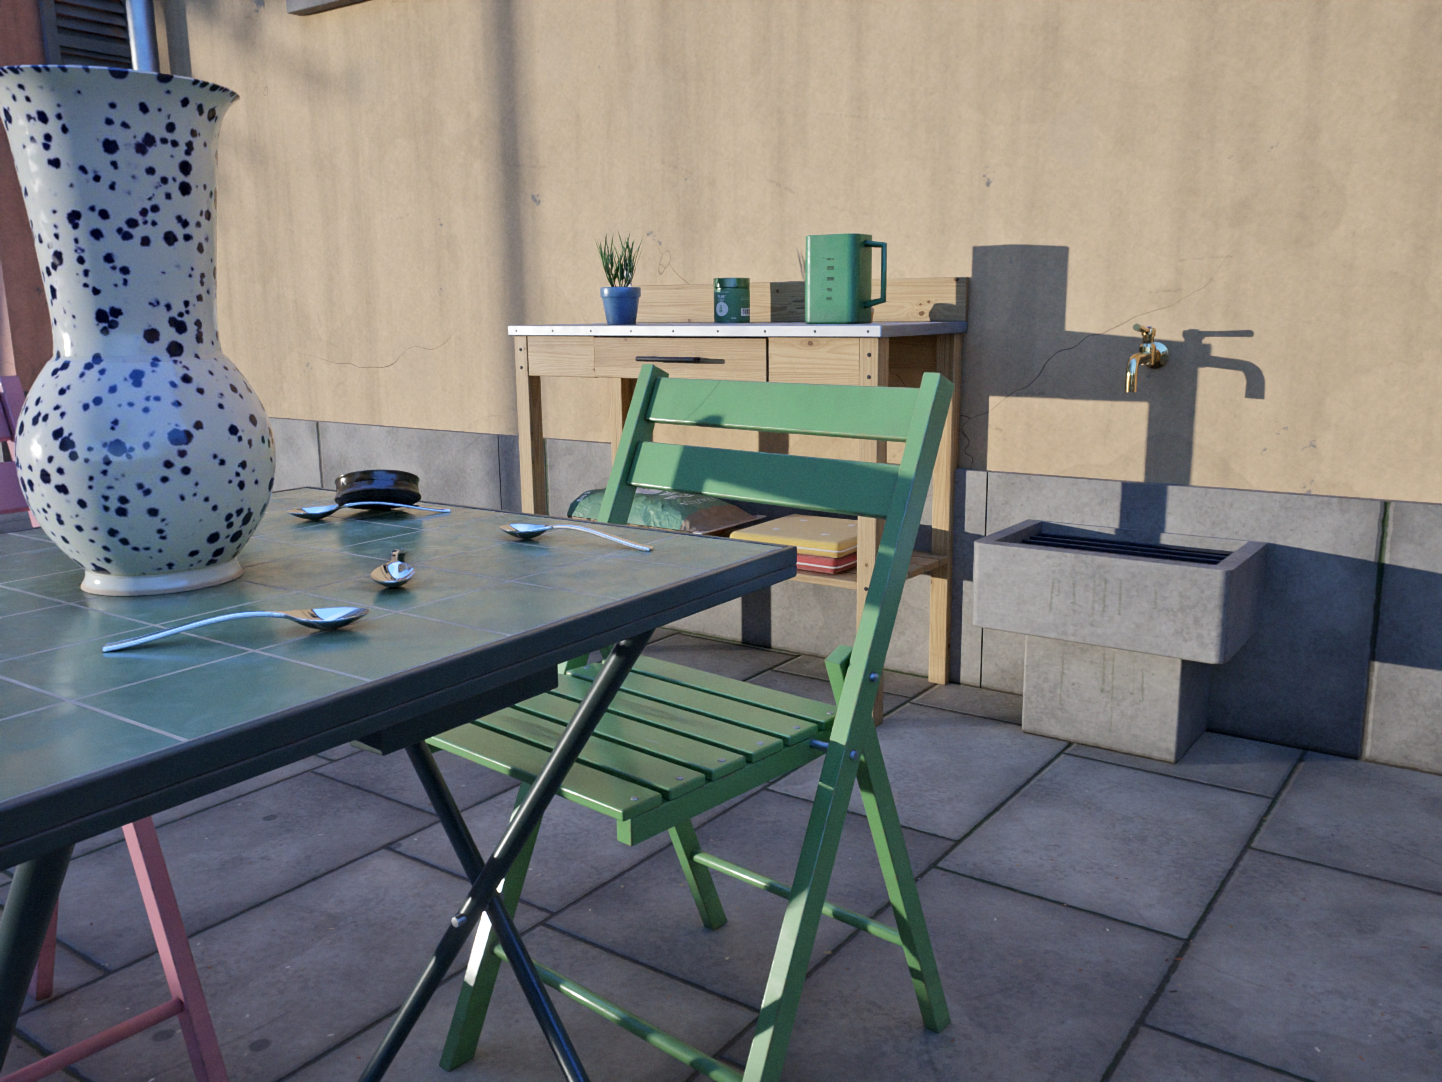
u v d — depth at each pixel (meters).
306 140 3.956
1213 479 2.433
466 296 3.632
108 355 0.734
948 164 2.655
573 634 0.692
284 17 3.917
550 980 1.361
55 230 0.719
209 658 0.624
